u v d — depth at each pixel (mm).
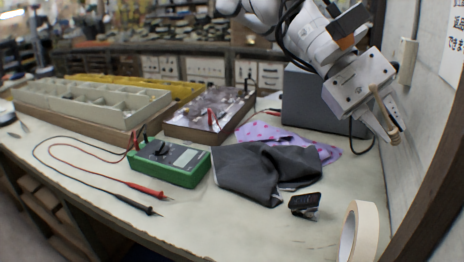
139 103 648
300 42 381
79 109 626
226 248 349
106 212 409
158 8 3835
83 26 3104
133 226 384
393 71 311
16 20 4282
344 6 1602
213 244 355
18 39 4240
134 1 2921
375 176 473
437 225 184
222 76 2036
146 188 452
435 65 282
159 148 500
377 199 415
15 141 637
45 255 1052
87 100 737
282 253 336
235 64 1940
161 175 483
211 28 2186
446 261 167
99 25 3094
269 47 1804
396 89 488
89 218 614
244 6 530
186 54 2096
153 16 2741
